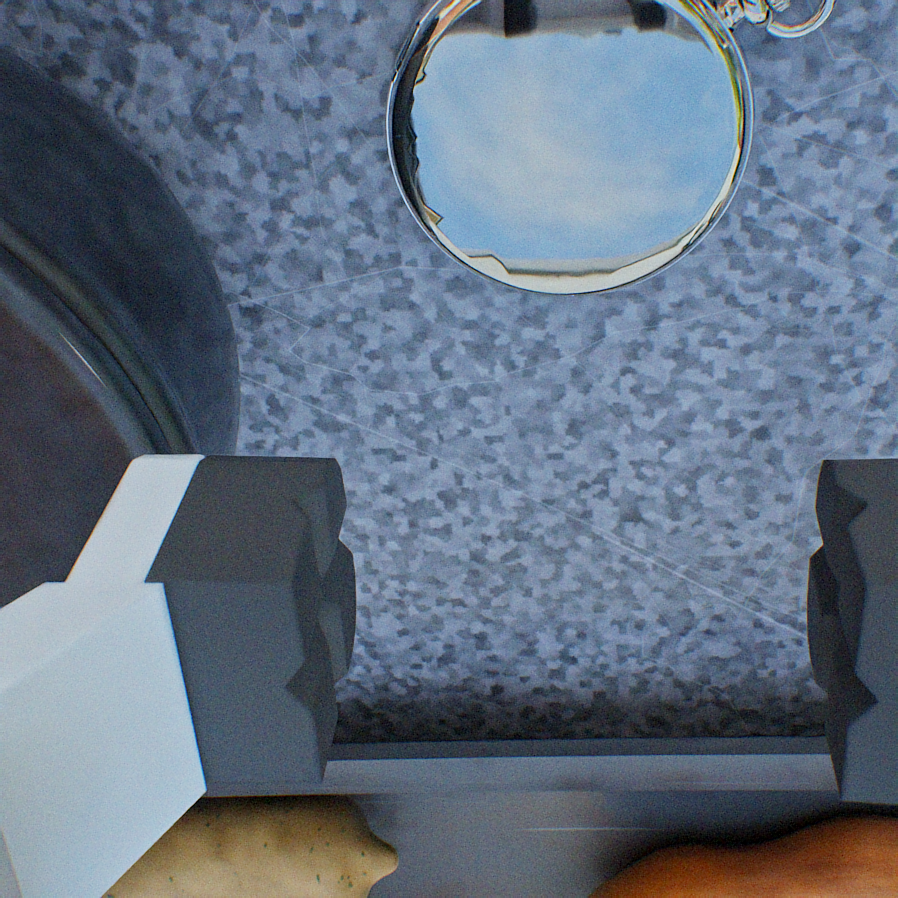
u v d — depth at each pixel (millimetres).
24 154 153
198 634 86
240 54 190
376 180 199
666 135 178
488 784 248
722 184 182
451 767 246
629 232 186
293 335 216
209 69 192
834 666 90
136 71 193
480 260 192
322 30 187
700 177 181
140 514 90
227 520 89
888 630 81
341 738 271
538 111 177
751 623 242
